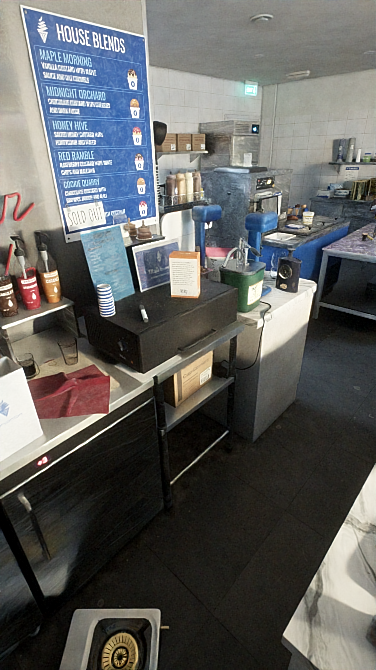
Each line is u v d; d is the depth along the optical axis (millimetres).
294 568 1513
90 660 1187
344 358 2984
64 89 1401
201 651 1272
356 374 2773
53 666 1245
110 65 1507
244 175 3052
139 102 1664
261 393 2013
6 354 1423
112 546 1453
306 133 5824
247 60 4237
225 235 3439
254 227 1736
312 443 2144
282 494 1836
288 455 2066
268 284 2083
